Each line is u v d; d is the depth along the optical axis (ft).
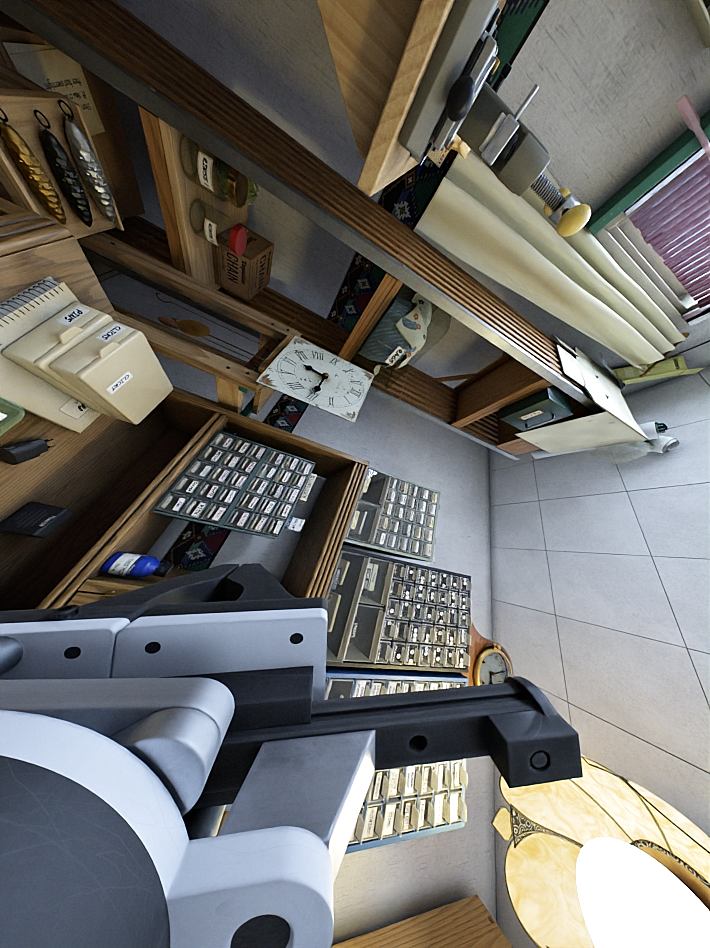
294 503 2.034
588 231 2.008
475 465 4.839
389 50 0.762
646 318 2.475
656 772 1.906
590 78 1.468
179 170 1.424
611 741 2.148
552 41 1.392
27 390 1.047
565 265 2.132
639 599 2.431
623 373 3.065
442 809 1.625
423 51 0.675
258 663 0.165
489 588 3.711
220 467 1.921
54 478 1.503
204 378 3.058
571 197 0.963
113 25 1.253
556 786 1.783
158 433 2.356
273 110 1.805
